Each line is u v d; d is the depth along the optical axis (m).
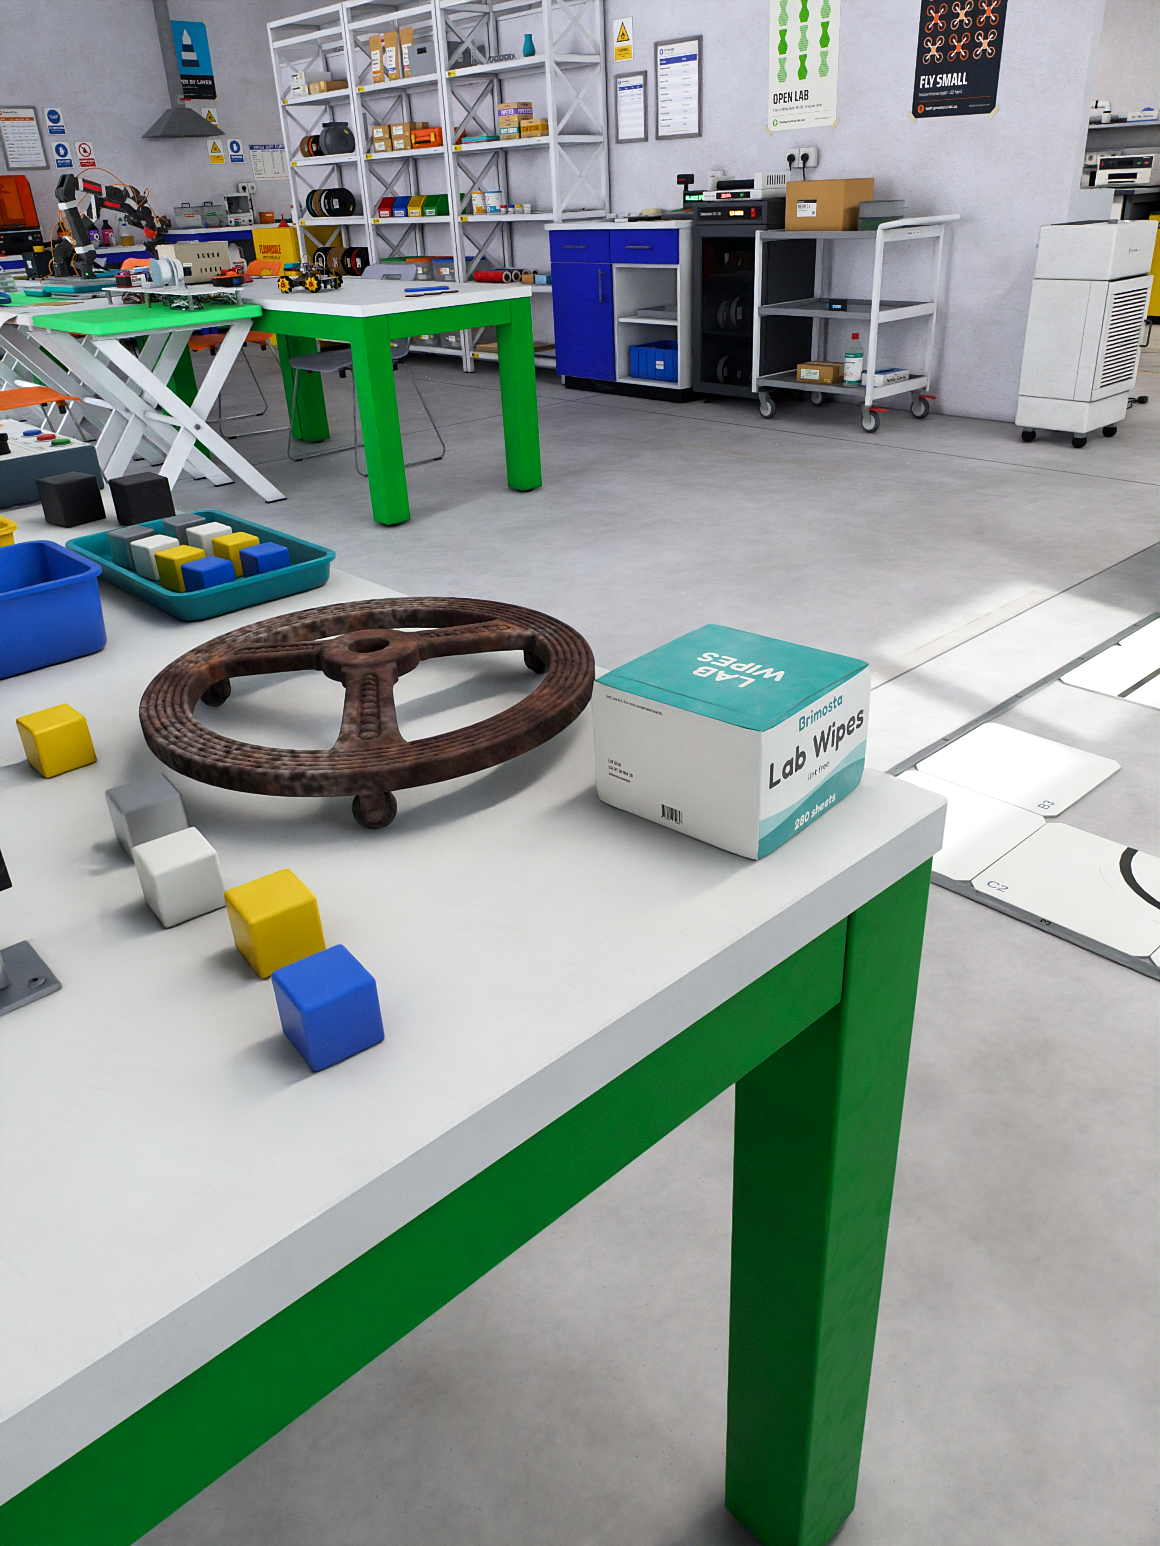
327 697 0.835
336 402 6.660
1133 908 1.804
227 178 10.447
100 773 0.740
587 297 6.286
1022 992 1.643
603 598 3.289
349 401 6.670
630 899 0.582
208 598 0.991
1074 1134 1.398
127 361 3.968
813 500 4.171
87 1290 0.386
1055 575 3.294
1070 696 2.544
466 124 6.889
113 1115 0.460
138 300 4.484
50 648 0.909
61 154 9.470
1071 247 4.444
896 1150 0.792
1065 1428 1.073
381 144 7.451
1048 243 4.503
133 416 4.507
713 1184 1.355
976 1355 1.144
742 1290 0.859
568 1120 0.511
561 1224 1.312
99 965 0.552
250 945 0.529
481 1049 0.486
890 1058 0.733
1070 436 4.953
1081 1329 1.164
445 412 6.188
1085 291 4.463
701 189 6.113
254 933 0.522
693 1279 1.239
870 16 5.103
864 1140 0.747
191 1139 0.446
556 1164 0.516
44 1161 0.439
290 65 7.988
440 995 0.520
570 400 6.353
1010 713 2.480
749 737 0.577
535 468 4.455
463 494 4.494
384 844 0.643
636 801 0.652
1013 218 4.947
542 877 0.605
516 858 0.623
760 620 3.068
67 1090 0.474
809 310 5.178
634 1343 1.173
